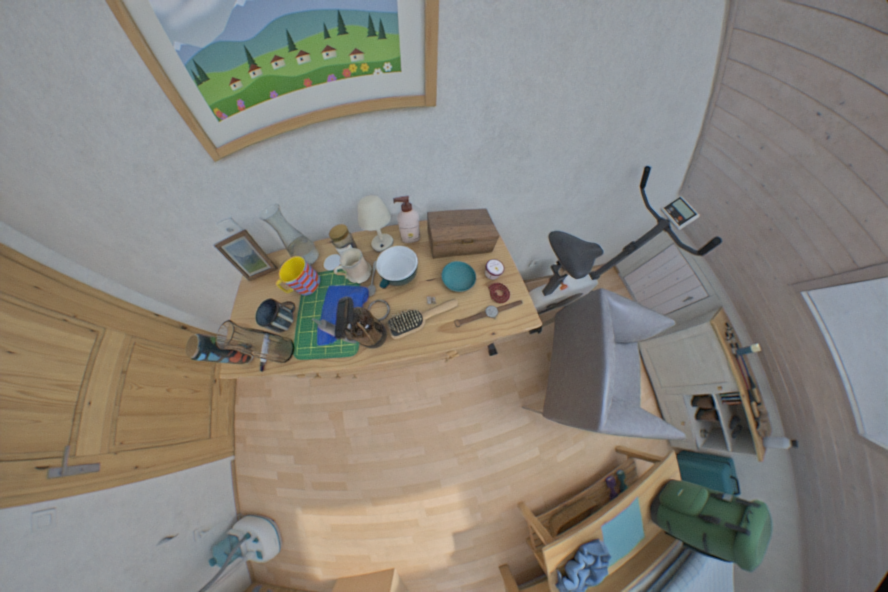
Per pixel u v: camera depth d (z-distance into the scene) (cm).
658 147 45.9
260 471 77.3
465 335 49.5
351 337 31.6
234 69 15.1
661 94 26.9
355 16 15.6
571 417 62.7
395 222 69.3
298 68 20.4
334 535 63.5
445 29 20.7
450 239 53.7
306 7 11.8
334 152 40.1
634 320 71.0
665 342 97.3
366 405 110.4
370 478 86.9
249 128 25.8
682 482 34.8
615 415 50.6
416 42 21.9
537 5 15.6
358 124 35.7
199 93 14.7
